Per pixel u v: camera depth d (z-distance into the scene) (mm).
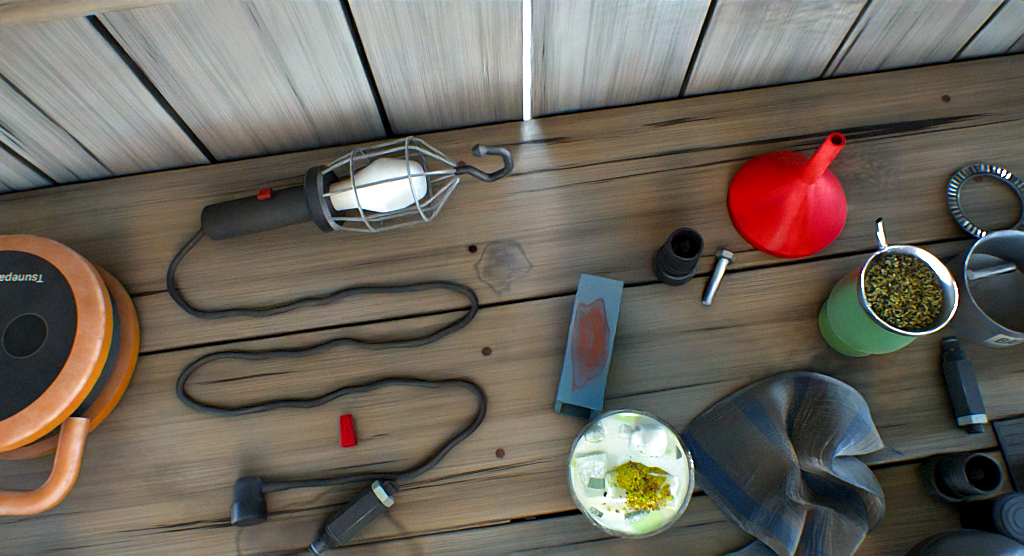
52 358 631
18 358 632
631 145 766
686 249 662
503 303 724
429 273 728
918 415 661
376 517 638
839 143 616
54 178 775
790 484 626
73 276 657
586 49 688
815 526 612
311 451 673
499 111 770
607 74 731
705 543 632
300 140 771
